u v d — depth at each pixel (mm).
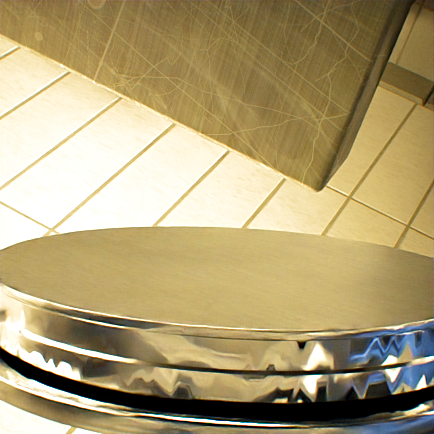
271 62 409
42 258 118
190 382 92
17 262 115
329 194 1048
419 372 97
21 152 973
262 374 91
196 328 91
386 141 1163
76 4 439
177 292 104
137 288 105
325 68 400
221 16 409
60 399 94
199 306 98
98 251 124
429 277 117
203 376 92
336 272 117
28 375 101
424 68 1303
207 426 89
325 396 93
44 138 1000
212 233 141
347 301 103
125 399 95
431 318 97
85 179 964
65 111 1047
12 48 1118
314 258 126
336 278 114
